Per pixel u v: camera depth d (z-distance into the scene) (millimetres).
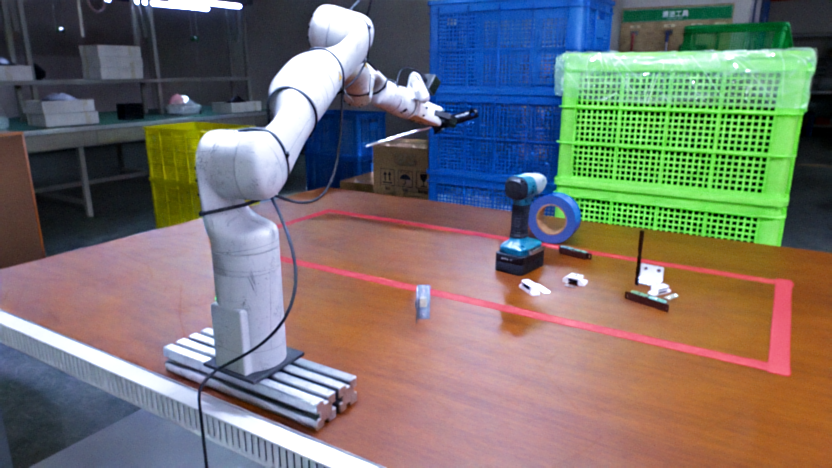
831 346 1009
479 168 2618
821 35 10900
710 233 1828
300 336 1048
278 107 847
